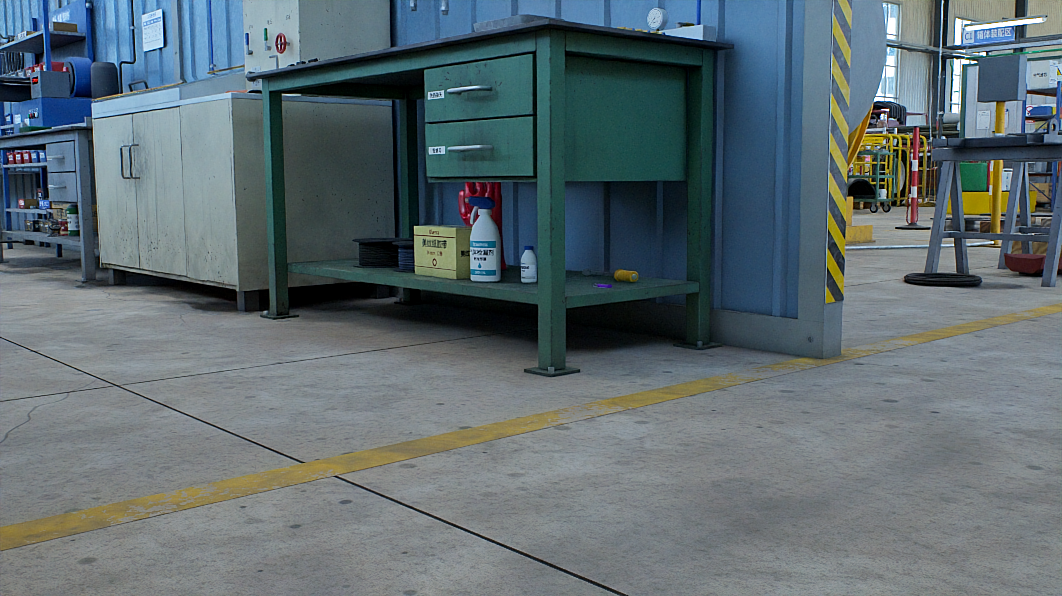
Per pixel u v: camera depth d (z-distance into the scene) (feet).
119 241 14.993
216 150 12.256
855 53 21.456
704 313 9.391
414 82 12.115
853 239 24.349
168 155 13.367
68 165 16.297
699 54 9.050
